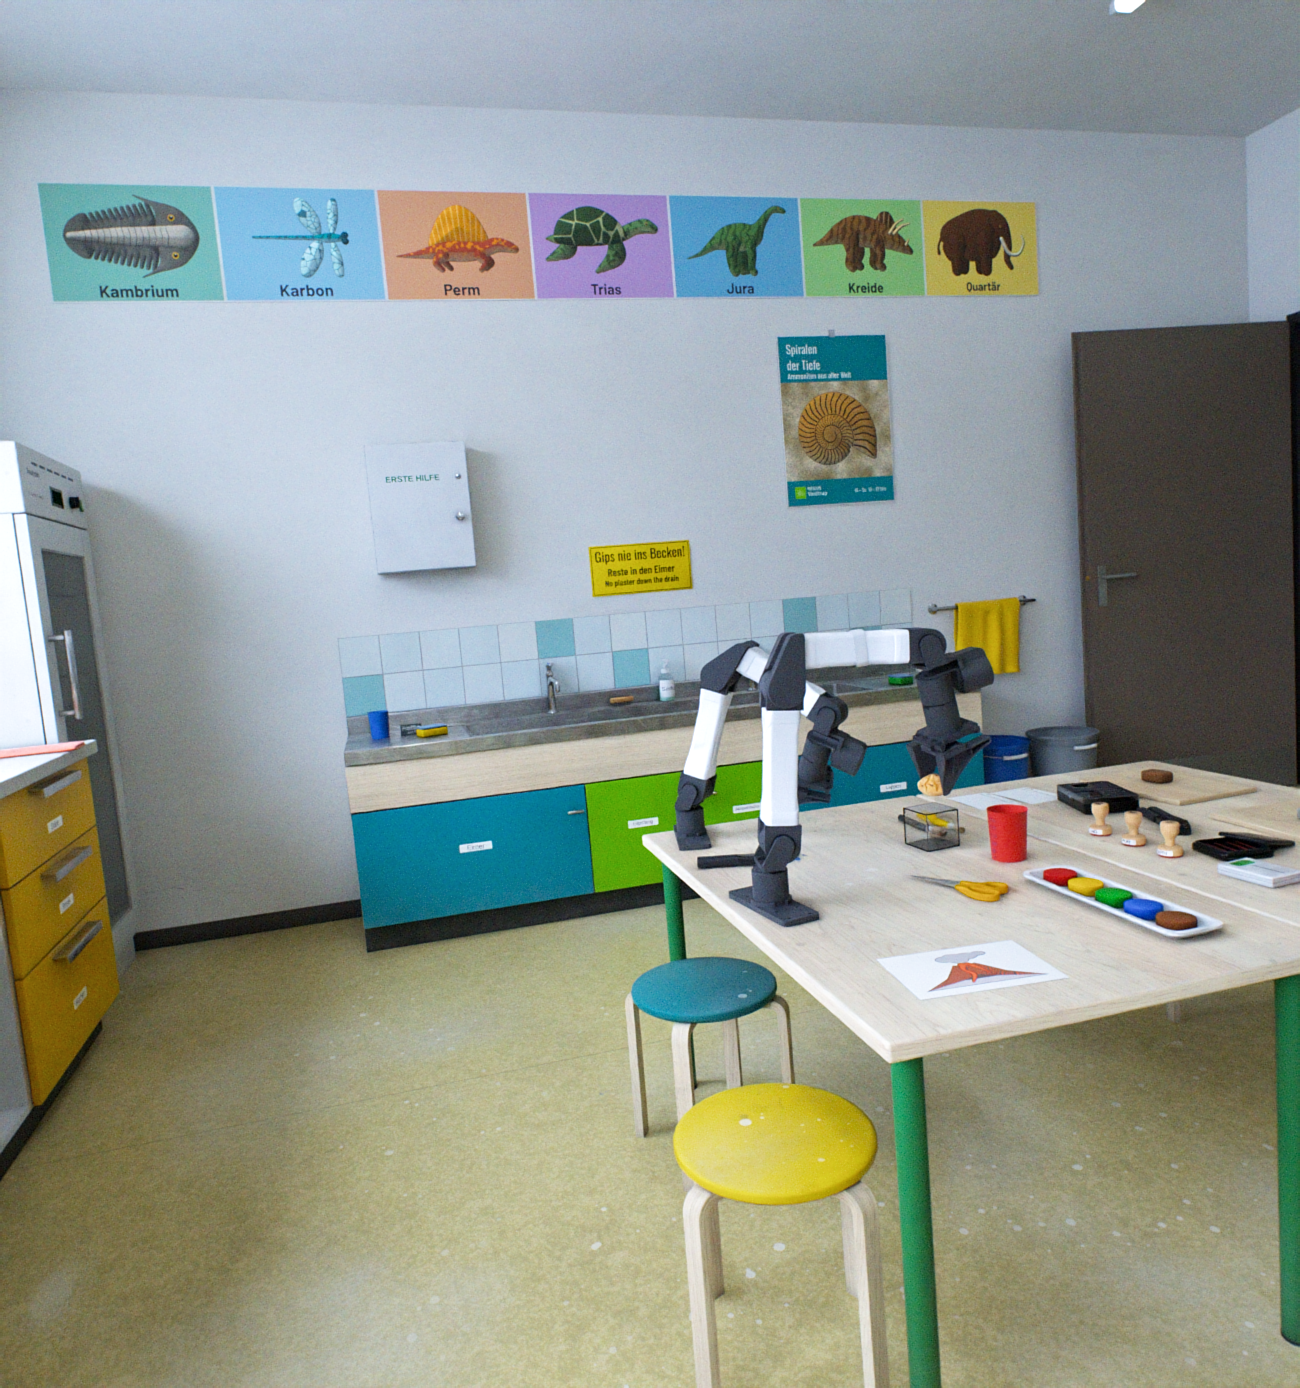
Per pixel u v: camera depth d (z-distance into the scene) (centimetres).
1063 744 416.0
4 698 280.8
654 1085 231.9
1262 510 442.9
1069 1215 174.0
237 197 350.5
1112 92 400.6
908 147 414.5
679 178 390.9
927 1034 118.7
